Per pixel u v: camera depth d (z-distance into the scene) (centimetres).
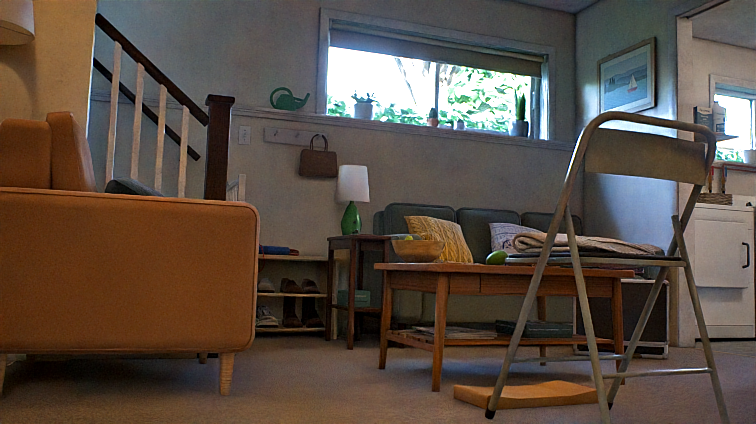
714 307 446.6
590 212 489.6
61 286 189.9
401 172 450.3
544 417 191.0
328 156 422.3
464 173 466.4
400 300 350.5
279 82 436.4
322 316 414.0
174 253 201.4
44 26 277.5
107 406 185.9
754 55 583.5
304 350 332.1
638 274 412.6
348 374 259.8
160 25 413.2
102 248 194.5
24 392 200.5
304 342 368.5
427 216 423.0
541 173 487.8
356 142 441.0
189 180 403.1
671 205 413.1
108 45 402.0
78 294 191.4
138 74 292.9
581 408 205.6
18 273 186.3
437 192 458.3
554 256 173.9
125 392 207.2
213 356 292.5
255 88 430.8
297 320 388.0
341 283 430.8
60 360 266.3
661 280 187.8
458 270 229.3
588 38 503.5
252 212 211.6
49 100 276.2
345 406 198.2
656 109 432.3
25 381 218.8
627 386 250.2
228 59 426.1
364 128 443.1
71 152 207.4
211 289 204.4
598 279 254.6
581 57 510.3
